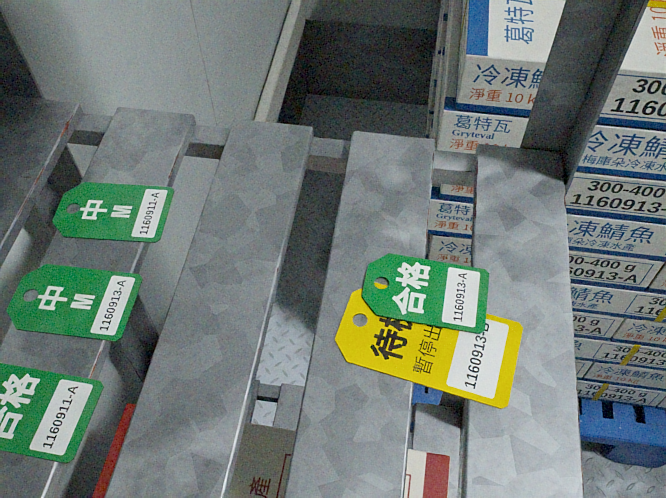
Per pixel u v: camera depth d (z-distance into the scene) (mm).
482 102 830
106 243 456
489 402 386
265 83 1626
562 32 421
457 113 851
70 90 724
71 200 477
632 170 886
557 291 431
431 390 1488
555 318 419
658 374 1330
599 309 1170
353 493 358
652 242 1000
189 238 1197
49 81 680
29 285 435
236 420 382
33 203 488
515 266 442
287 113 1969
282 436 720
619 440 1422
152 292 1044
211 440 375
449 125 870
